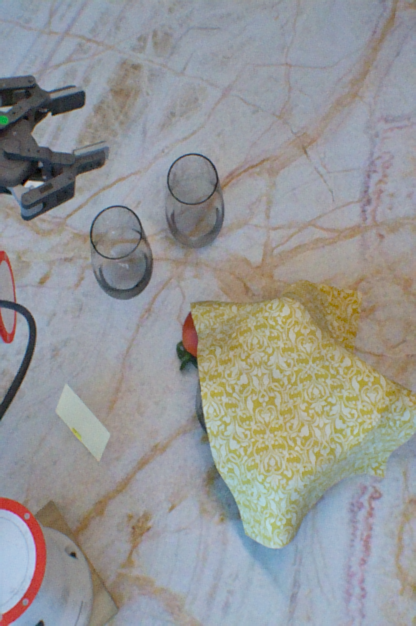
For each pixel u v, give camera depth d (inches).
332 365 41.27
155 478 44.20
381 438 41.43
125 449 44.79
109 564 42.66
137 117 52.43
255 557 42.64
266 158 51.18
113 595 42.12
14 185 31.98
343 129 51.81
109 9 55.50
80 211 50.09
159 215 49.89
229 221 49.66
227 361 41.33
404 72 53.24
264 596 41.96
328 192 50.23
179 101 52.80
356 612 41.61
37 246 49.29
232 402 40.60
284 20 54.91
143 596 42.07
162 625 41.56
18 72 53.80
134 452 44.72
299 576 42.27
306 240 49.10
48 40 54.67
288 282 48.15
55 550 36.83
